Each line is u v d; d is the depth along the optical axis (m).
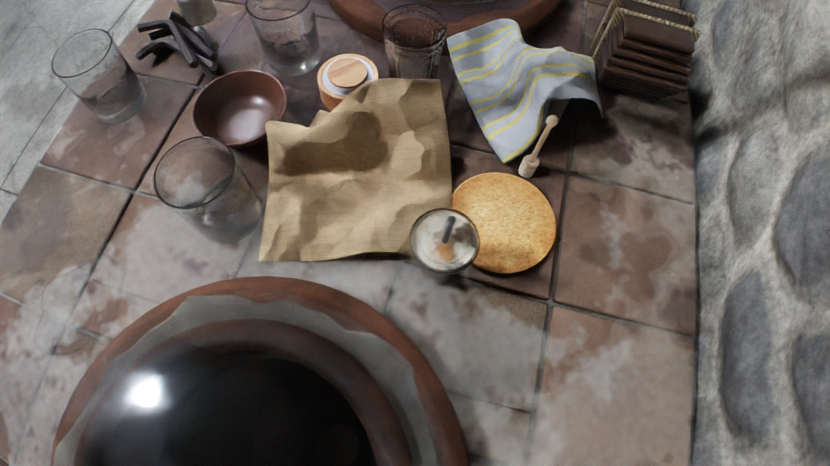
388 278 0.477
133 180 0.515
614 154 0.557
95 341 0.433
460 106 0.578
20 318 0.437
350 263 0.482
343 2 0.606
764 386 0.355
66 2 1.537
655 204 0.529
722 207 0.504
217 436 0.746
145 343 0.389
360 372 0.372
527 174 0.528
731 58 0.546
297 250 0.480
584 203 0.525
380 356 0.395
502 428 0.418
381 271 0.479
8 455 0.373
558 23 0.654
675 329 0.465
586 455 0.410
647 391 0.436
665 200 0.532
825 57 0.347
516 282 0.481
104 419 0.342
